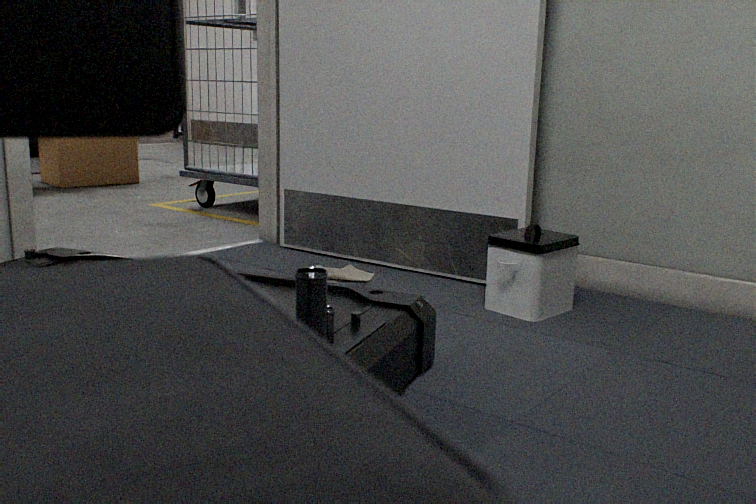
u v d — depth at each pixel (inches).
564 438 51.36
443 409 55.39
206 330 14.68
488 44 84.32
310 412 11.70
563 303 79.88
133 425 10.67
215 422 10.88
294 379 12.86
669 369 64.60
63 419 10.98
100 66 21.69
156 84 22.62
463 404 56.35
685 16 79.02
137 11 21.98
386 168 94.93
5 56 20.61
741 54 76.40
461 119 87.79
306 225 104.04
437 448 11.64
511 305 78.23
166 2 22.61
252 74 259.14
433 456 11.02
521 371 63.21
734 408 57.00
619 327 75.64
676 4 79.37
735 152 78.18
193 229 119.38
